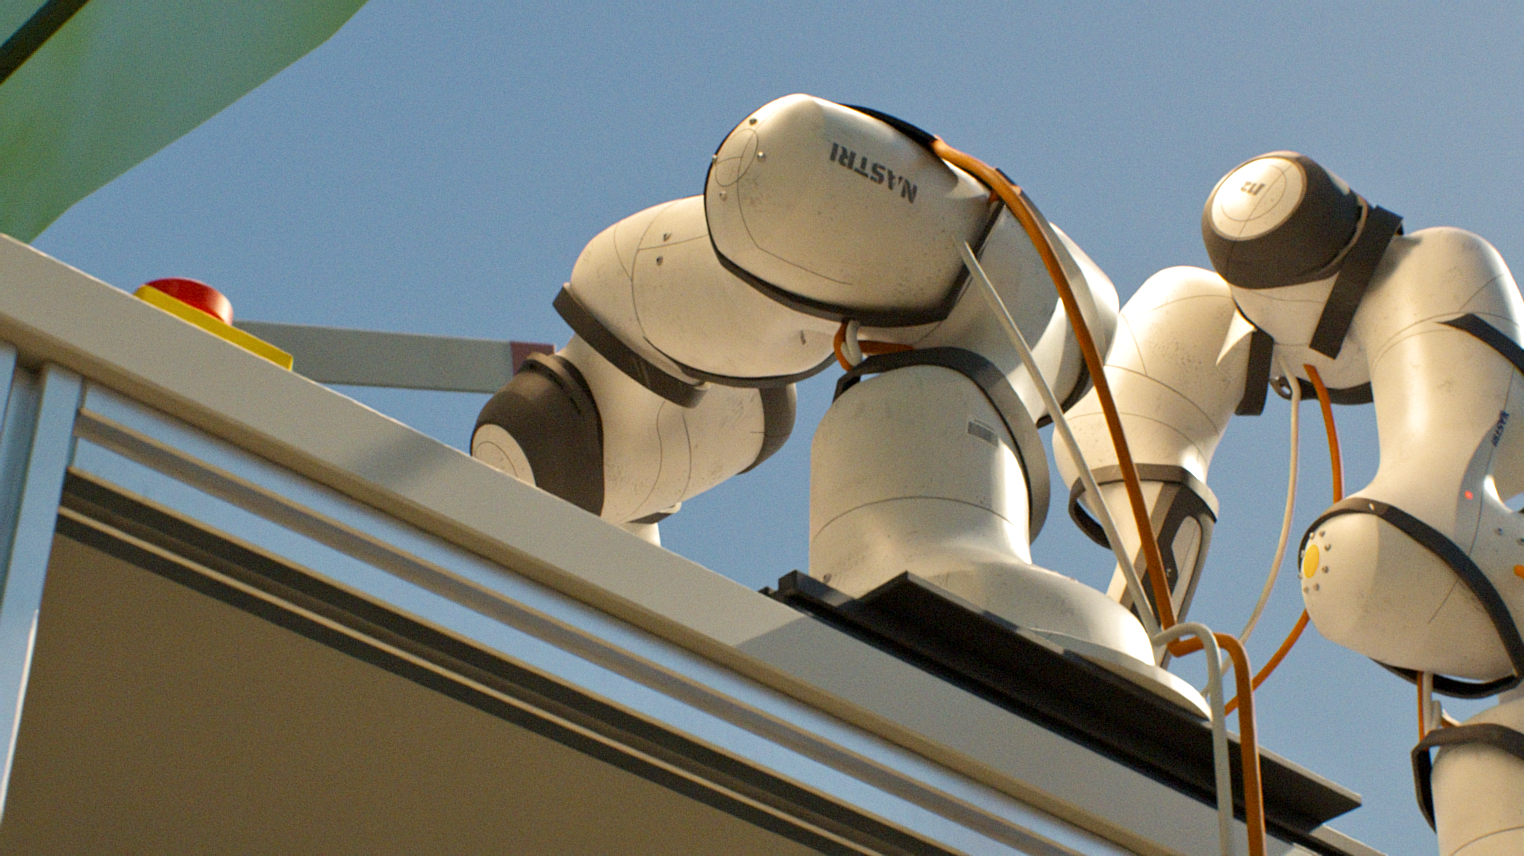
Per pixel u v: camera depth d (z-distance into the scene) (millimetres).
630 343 1757
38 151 3902
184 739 1240
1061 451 2100
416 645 1111
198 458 1046
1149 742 1355
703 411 1843
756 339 1647
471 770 1259
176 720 1227
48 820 1302
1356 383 2124
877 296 1549
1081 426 2089
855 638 1247
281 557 1052
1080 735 1331
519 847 1317
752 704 1184
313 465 1072
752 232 1526
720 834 1304
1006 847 1252
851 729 1218
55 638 1174
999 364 1528
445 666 1116
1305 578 1857
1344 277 2013
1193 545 2043
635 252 1737
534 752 1245
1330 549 1834
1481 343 1943
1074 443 1398
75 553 1123
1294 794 1399
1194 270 2132
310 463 1071
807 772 1189
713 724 1164
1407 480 1861
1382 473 1896
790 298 1551
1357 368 2107
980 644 1290
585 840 1310
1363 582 1814
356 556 1088
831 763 1214
